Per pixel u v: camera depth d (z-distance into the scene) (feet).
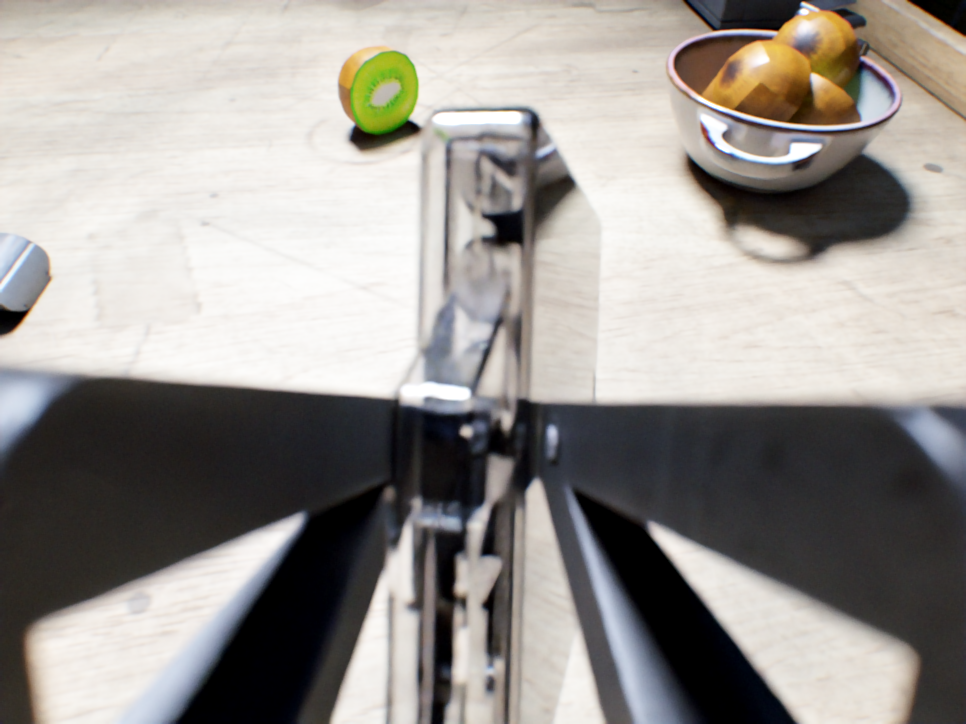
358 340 1.152
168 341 1.135
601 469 0.222
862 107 1.507
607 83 1.851
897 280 1.309
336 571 0.228
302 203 1.419
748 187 1.467
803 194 1.505
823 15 1.475
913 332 1.210
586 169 1.547
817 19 1.472
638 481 0.187
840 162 1.389
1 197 1.399
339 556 0.234
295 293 1.227
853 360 1.157
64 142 1.553
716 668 0.202
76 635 0.803
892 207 1.481
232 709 0.184
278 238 1.336
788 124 1.295
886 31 1.994
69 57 1.852
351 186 1.469
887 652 0.821
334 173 1.501
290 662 0.197
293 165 1.518
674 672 0.200
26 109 1.650
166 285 1.231
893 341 1.193
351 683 0.777
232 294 1.220
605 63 1.938
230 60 1.872
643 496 0.183
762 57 1.310
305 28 2.037
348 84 1.503
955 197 1.517
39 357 1.102
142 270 1.257
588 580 0.237
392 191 1.461
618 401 0.205
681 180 1.528
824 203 1.483
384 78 1.541
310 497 0.177
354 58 1.508
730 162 1.290
